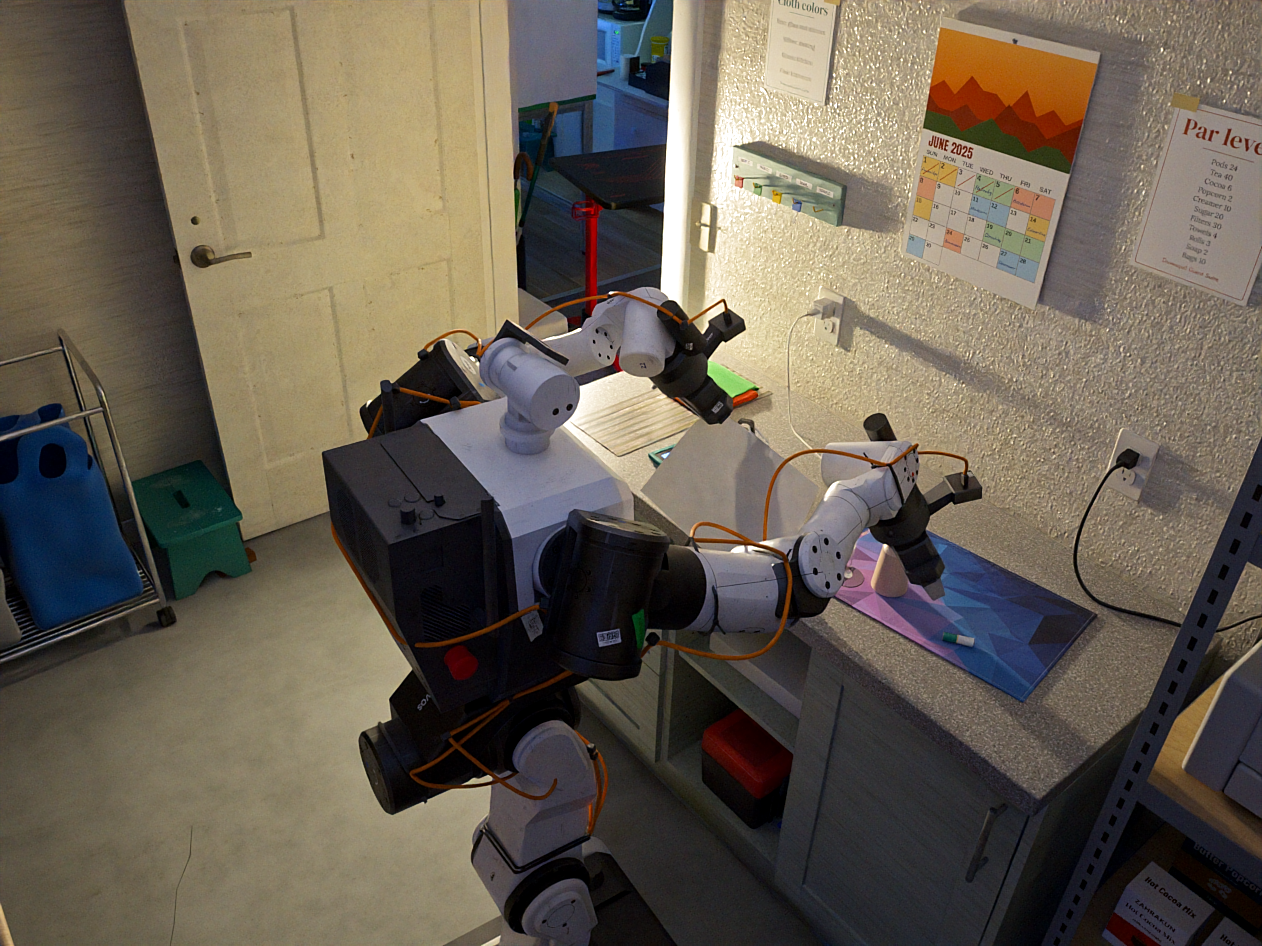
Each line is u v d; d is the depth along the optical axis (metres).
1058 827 1.571
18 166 2.587
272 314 2.971
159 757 2.560
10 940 1.143
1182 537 1.735
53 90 2.559
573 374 1.579
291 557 3.220
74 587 2.773
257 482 3.192
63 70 2.553
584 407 2.264
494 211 3.290
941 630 1.701
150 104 2.515
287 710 2.702
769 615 1.161
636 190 3.865
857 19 1.907
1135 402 1.723
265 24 2.593
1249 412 1.576
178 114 2.564
